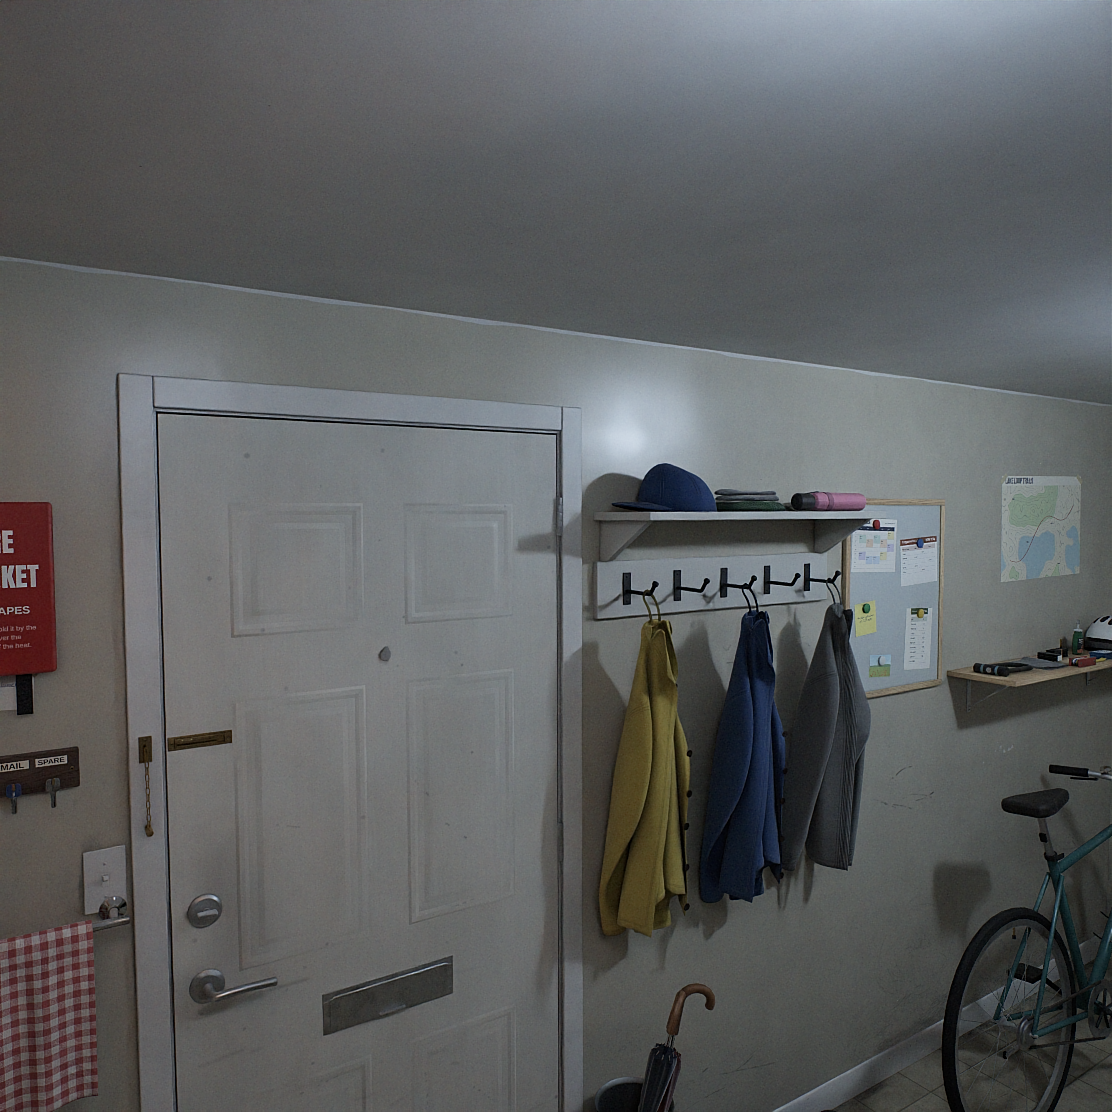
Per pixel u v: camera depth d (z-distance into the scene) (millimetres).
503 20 765
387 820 1866
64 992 1469
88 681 1544
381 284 1646
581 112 943
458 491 1928
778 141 1017
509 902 2042
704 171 1107
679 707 2308
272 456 1705
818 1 737
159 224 1297
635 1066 2274
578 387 2092
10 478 1467
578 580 2098
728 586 2329
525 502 2024
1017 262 1511
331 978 1811
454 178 1127
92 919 1561
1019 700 3223
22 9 741
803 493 2293
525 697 2044
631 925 2058
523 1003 2075
